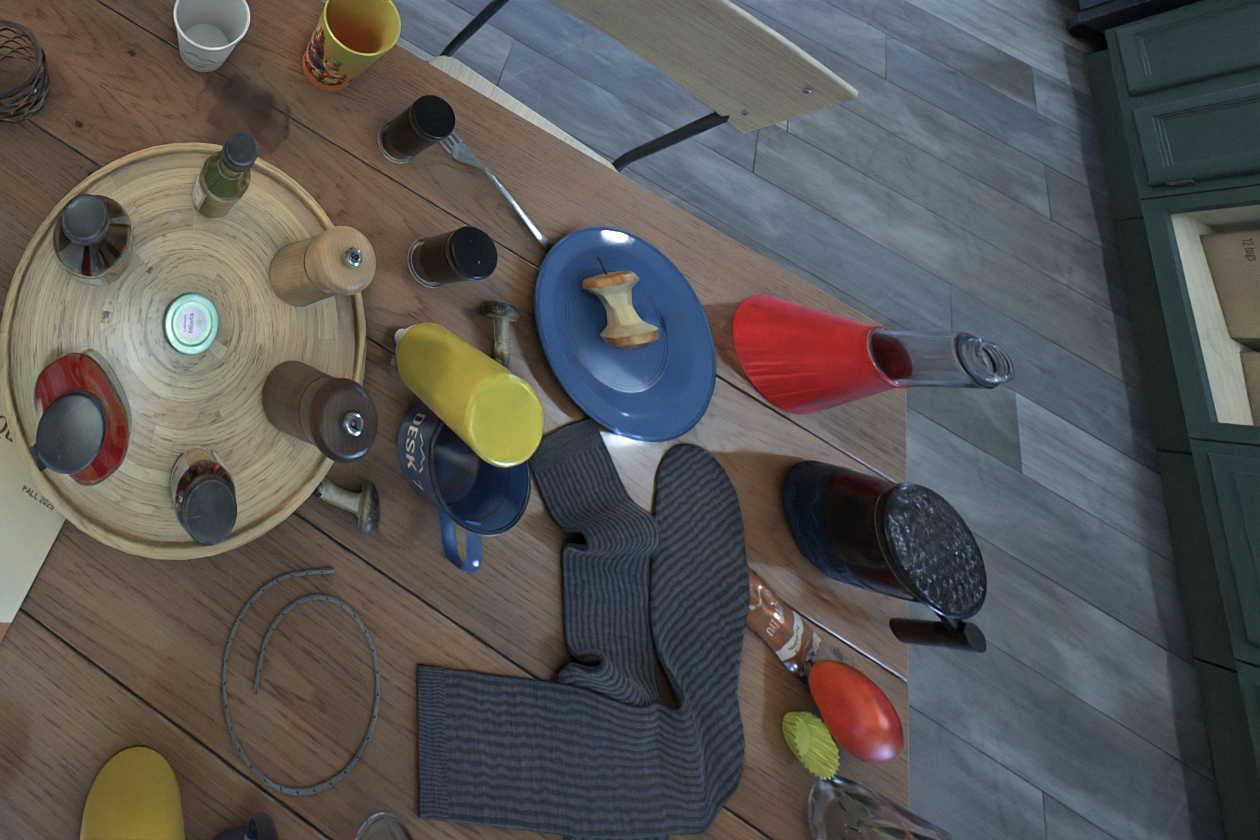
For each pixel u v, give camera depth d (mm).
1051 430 1419
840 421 635
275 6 753
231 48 642
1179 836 1120
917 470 1335
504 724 487
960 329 1496
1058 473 1378
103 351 539
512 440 429
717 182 1575
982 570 502
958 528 512
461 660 504
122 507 493
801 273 1498
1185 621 1282
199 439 521
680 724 480
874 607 566
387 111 713
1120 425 1450
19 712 452
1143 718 1193
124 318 553
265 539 520
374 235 647
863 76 1806
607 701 492
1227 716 1189
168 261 580
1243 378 1398
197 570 504
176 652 480
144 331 551
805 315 621
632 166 1558
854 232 1571
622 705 488
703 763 489
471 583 528
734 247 704
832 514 544
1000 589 1256
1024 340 1509
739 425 618
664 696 514
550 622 524
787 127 1684
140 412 523
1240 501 1243
